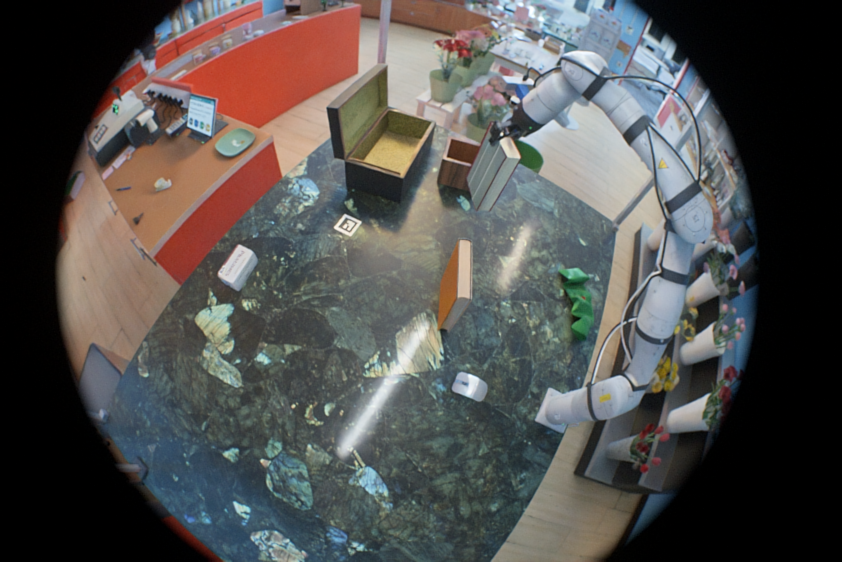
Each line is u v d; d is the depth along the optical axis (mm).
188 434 651
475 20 3519
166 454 597
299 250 981
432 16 3774
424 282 971
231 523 539
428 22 3904
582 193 2404
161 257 841
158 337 773
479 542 596
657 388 1146
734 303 1256
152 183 915
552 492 1280
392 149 1213
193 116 1002
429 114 2671
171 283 1647
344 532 591
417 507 650
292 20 1908
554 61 2185
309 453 696
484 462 725
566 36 3260
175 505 514
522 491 680
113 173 937
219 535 505
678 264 410
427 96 1763
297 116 2521
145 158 986
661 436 994
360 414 766
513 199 1184
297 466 673
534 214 1159
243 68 1815
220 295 876
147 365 720
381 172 1006
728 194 1476
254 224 1013
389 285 955
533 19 3438
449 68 1530
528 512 1222
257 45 1753
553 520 1184
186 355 767
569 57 373
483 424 779
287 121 2477
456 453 735
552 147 2674
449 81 1732
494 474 707
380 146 1217
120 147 1006
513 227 1114
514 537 1140
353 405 776
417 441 745
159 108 1197
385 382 816
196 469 602
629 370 550
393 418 770
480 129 1876
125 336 1411
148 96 1293
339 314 895
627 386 512
